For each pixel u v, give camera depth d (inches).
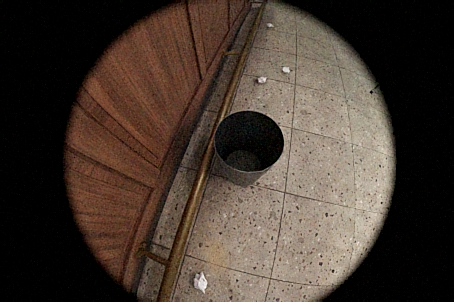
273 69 42.59
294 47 47.65
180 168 31.06
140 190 18.80
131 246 18.13
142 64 13.75
